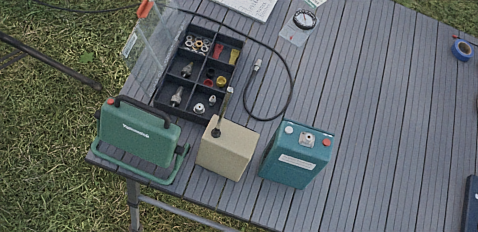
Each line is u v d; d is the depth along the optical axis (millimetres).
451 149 1019
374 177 941
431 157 992
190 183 860
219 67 980
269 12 1082
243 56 1018
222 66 974
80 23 1829
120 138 801
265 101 975
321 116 985
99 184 1548
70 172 1547
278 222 857
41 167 1533
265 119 949
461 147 1021
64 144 1584
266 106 970
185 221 1549
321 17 1120
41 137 1583
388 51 1112
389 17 1169
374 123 1007
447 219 928
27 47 1403
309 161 781
